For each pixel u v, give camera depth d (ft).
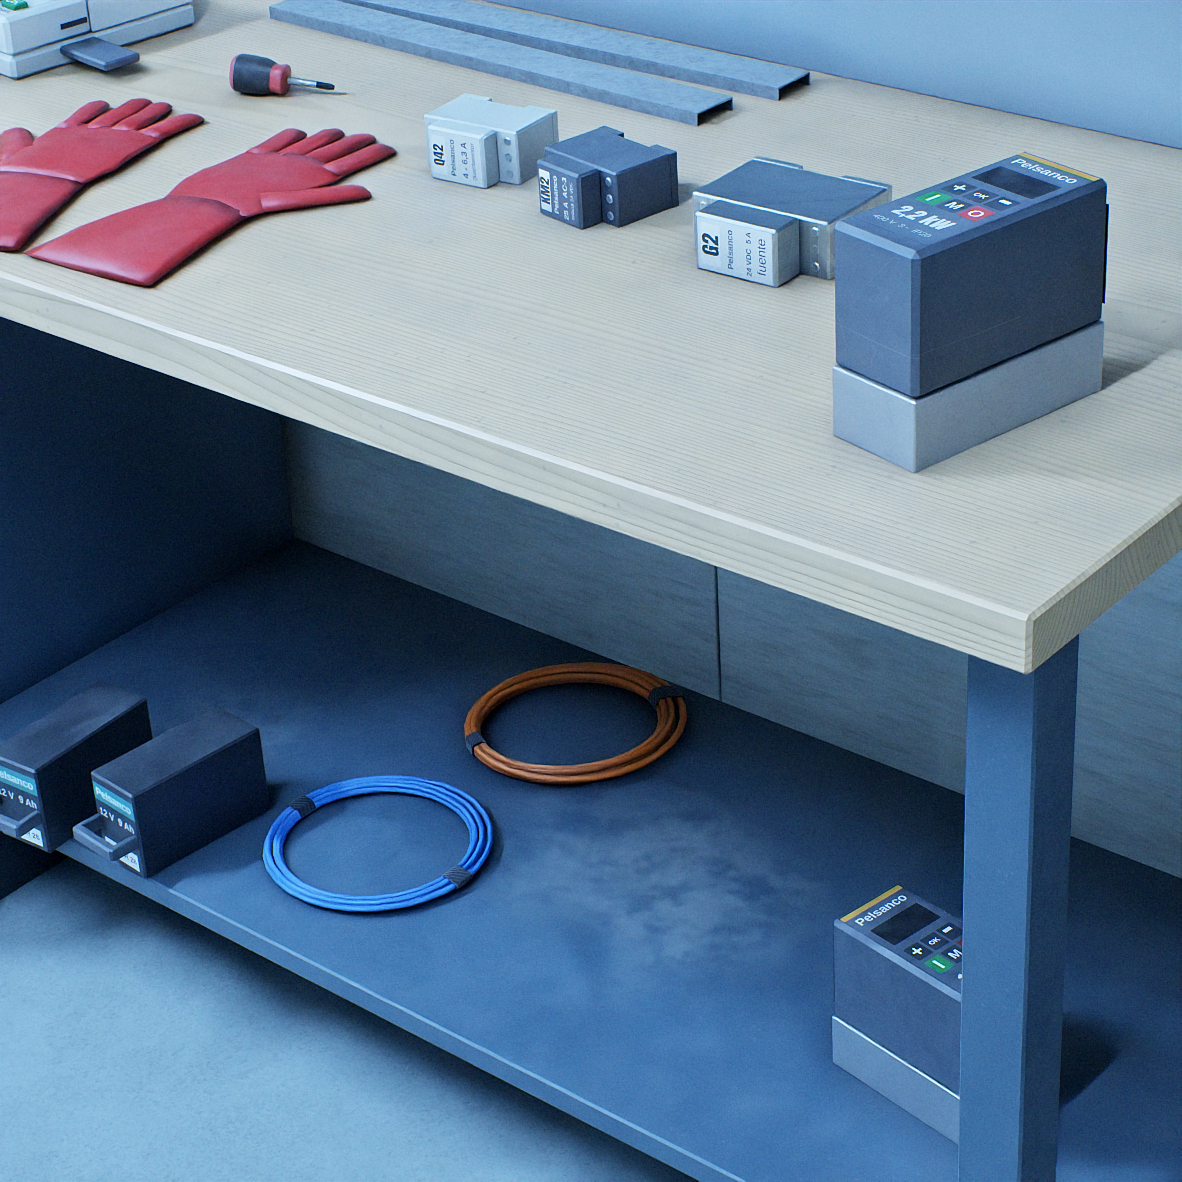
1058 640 5.145
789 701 8.983
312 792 8.564
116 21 8.146
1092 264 5.655
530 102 7.587
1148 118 7.039
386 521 9.967
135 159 7.367
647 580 9.184
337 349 6.226
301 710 9.064
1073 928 7.816
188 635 9.533
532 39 7.968
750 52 7.802
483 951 7.874
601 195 6.759
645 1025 7.543
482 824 8.359
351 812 8.527
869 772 8.564
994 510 5.394
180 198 6.993
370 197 7.030
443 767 8.720
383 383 6.055
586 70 7.675
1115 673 8.030
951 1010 6.858
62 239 6.820
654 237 6.697
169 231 6.795
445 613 9.569
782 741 8.745
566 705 9.002
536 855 8.273
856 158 7.083
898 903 7.164
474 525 9.652
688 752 8.719
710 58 7.707
